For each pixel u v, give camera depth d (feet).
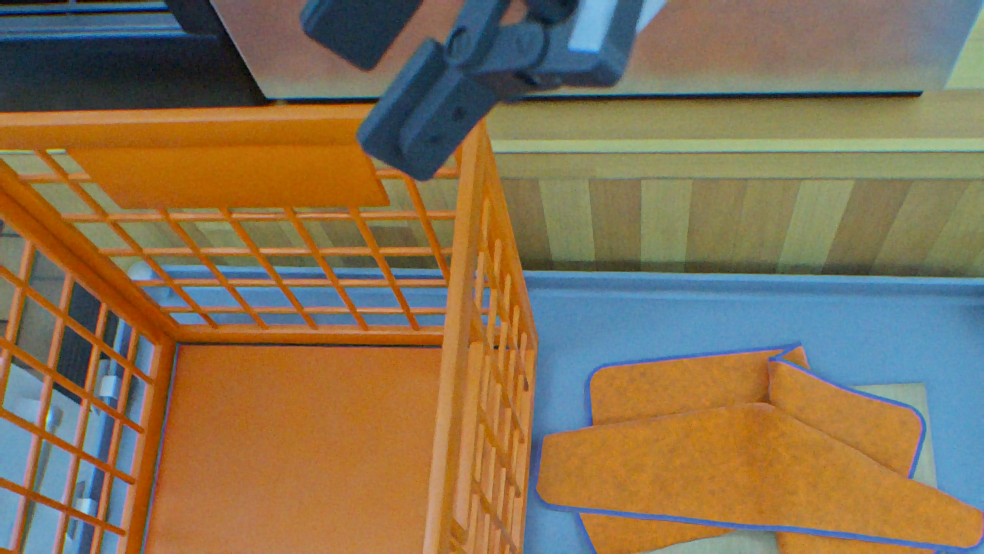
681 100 1.969
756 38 1.739
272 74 1.953
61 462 4.545
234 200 1.787
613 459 2.233
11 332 1.852
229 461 2.370
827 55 1.765
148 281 2.162
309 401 2.383
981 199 2.012
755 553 2.167
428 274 2.386
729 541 2.182
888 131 1.891
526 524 2.265
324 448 2.346
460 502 1.529
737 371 2.283
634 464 2.226
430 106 0.876
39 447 1.949
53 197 2.338
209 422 2.405
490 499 1.784
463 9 0.828
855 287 2.259
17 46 1.947
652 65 1.831
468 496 1.531
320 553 2.279
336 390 2.381
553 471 2.275
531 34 0.797
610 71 0.779
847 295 2.293
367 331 2.337
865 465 2.113
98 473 2.389
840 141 1.899
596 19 0.764
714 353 2.304
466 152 1.468
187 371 2.449
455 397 1.387
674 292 2.354
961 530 2.111
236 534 2.319
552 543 2.245
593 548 2.209
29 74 2.031
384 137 0.905
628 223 2.225
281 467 2.348
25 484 1.919
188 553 2.323
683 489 2.204
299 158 1.640
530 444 2.269
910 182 1.975
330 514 2.301
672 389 2.286
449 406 1.367
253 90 2.032
